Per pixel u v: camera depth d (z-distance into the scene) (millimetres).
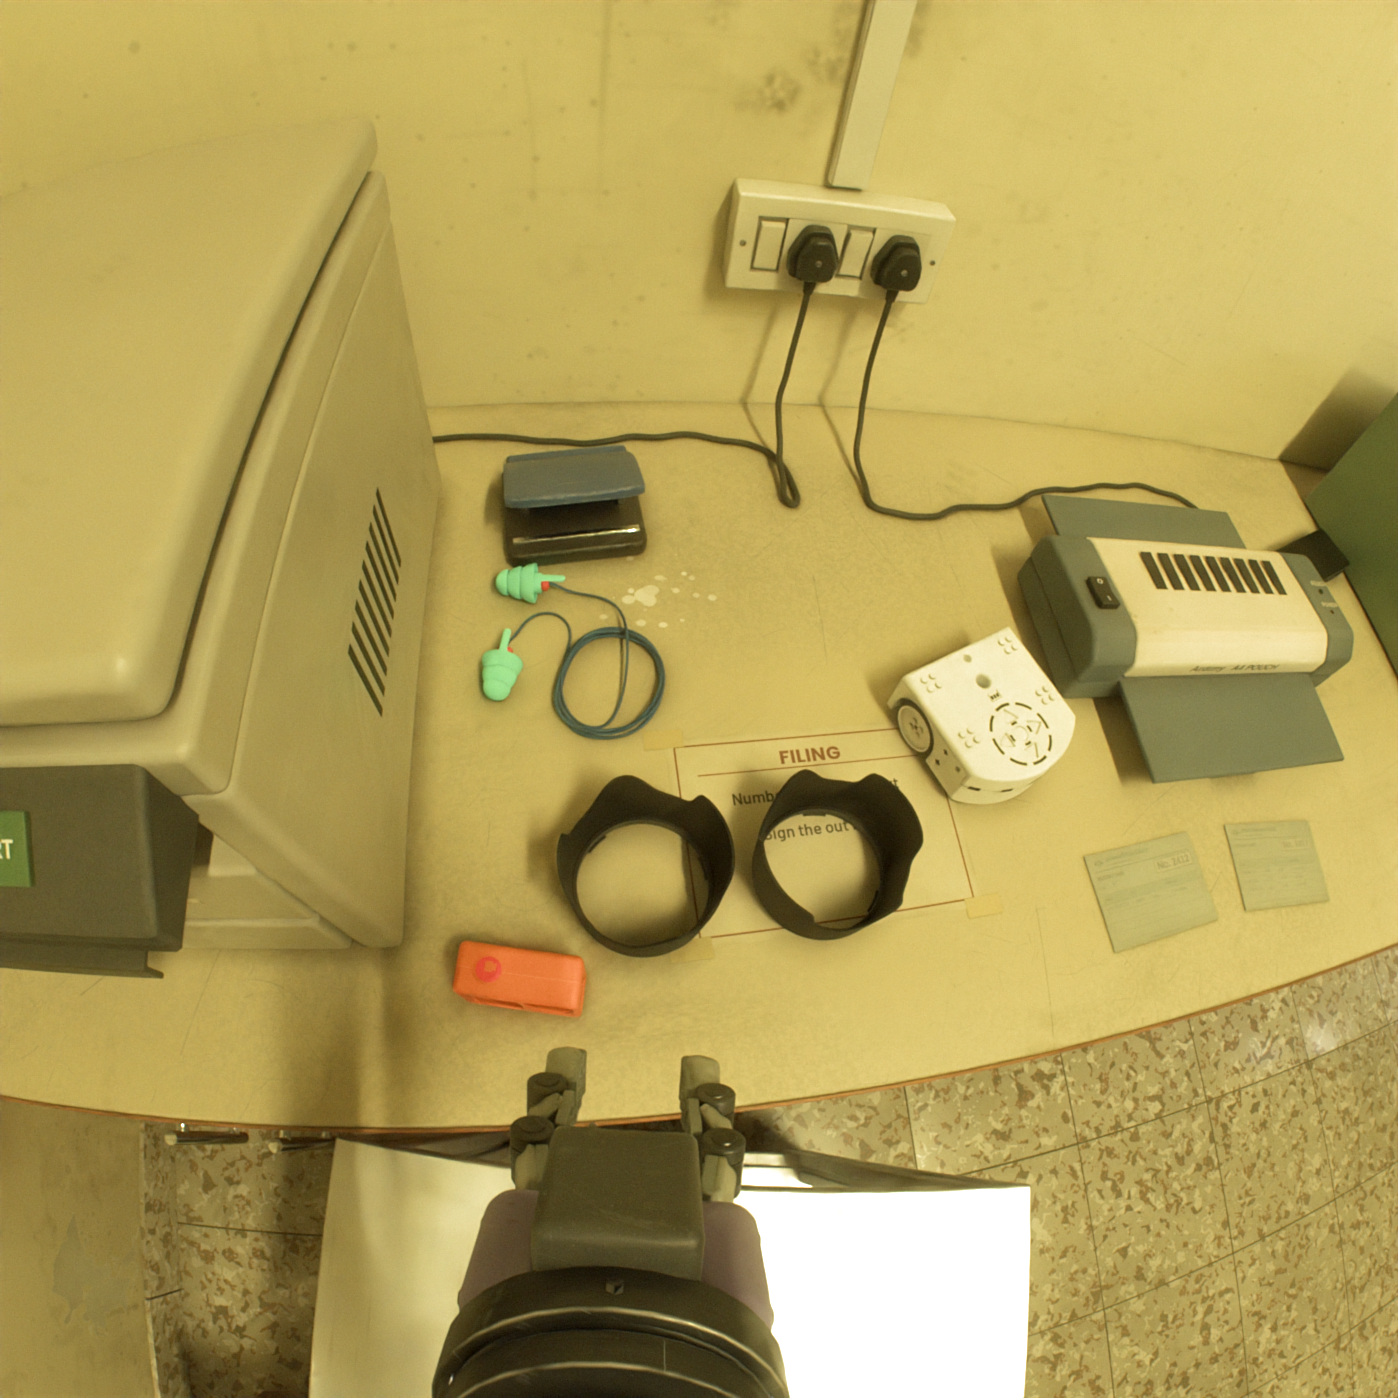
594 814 481
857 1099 1140
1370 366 712
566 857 460
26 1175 601
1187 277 624
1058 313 667
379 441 431
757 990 477
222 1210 916
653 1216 125
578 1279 115
